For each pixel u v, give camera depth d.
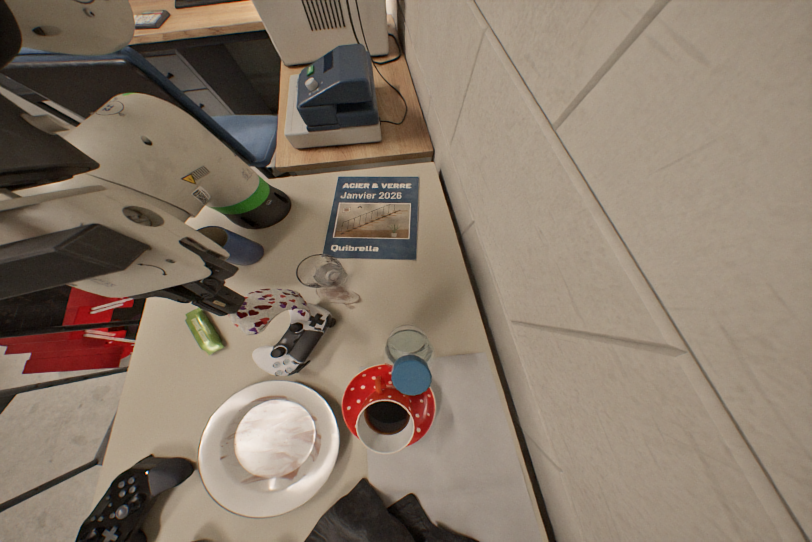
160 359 0.370
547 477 0.280
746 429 0.099
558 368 0.221
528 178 0.215
